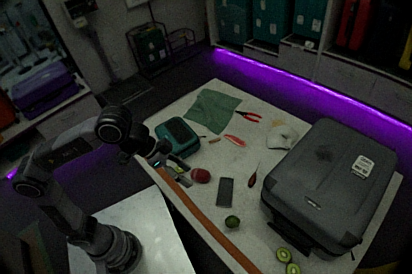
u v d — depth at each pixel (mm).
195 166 1069
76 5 1974
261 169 1000
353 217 585
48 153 380
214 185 979
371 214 582
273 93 2241
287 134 1064
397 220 1180
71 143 369
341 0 1624
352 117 1844
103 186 1742
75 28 2066
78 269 927
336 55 1771
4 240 1181
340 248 560
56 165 402
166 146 412
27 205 1705
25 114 1800
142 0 2486
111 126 346
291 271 668
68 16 2017
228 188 947
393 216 1205
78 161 1985
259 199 900
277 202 696
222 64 2816
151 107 2395
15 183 410
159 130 1163
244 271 720
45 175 419
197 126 1267
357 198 617
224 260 756
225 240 801
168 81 2725
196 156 1112
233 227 808
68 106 1982
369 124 1757
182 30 2963
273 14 2087
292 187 688
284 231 717
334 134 802
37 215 1623
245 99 1373
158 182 1036
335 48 1851
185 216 898
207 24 3067
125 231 992
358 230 558
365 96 1745
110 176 1804
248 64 2720
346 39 1658
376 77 1579
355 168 686
